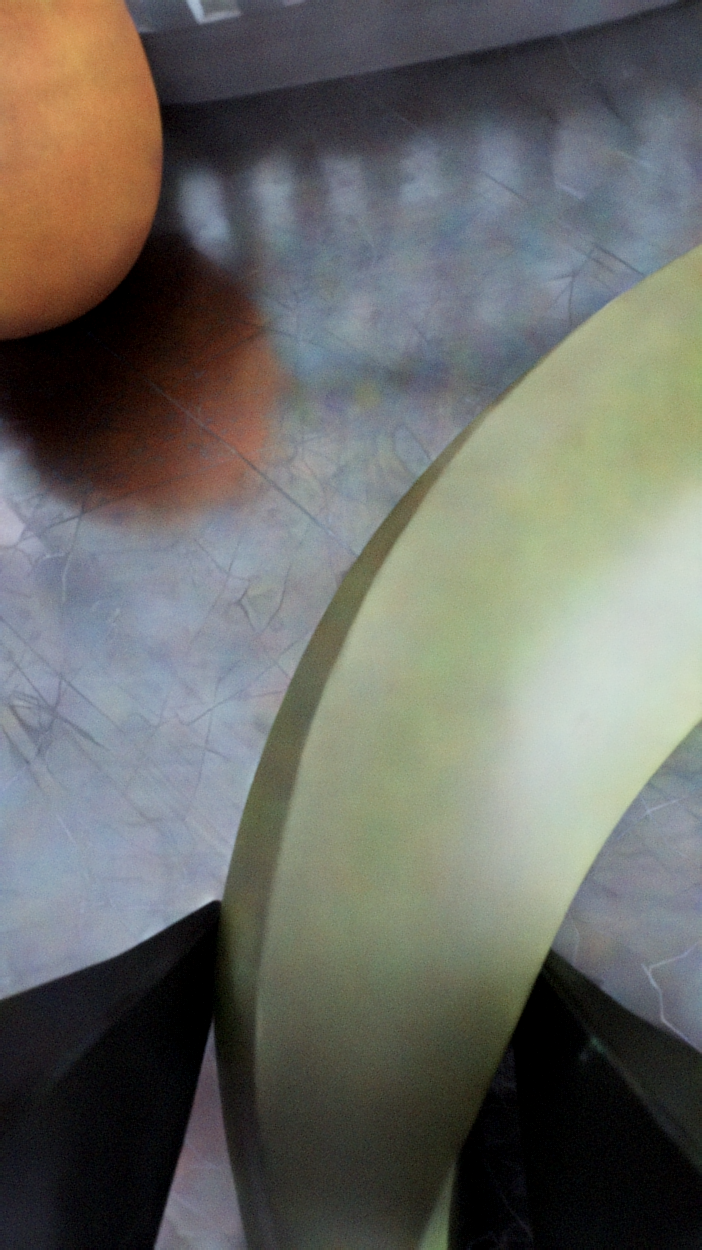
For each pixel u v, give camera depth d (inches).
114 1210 2.88
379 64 6.89
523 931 3.25
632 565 3.23
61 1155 2.38
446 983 3.16
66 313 5.92
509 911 3.23
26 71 4.54
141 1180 3.16
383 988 3.15
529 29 6.58
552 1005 3.49
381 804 3.26
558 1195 3.20
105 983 3.03
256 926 3.40
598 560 3.24
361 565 4.04
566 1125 3.17
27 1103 2.16
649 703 3.34
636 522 3.23
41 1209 2.28
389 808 3.25
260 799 3.88
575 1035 3.16
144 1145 3.16
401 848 3.21
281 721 4.06
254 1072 3.27
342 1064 3.16
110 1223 2.85
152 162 5.58
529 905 3.26
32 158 4.74
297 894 3.28
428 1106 3.17
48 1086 2.26
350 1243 3.25
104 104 4.96
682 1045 2.91
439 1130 3.19
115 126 5.08
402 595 3.47
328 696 3.46
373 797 3.28
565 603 3.23
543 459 3.45
